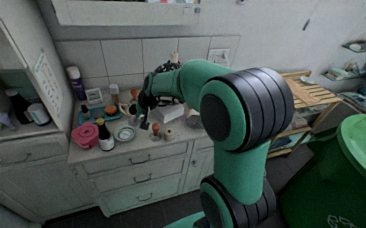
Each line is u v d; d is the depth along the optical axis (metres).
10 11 0.513
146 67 1.058
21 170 0.828
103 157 0.774
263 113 0.179
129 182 1.063
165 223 1.363
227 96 0.182
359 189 0.897
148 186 1.178
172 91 0.342
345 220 1.017
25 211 1.064
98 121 0.685
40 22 0.707
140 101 0.539
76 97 1.017
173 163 1.071
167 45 1.005
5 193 0.911
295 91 1.355
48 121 0.761
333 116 2.086
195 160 1.119
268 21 1.112
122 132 0.859
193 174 1.271
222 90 0.187
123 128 0.871
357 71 1.729
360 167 0.867
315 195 1.156
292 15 1.137
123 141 0.809
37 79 0.600
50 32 0.800
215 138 0.215
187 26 0.974
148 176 1.085
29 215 1.107
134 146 0.819
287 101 0.193
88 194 1.159
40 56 0.651
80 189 1.102
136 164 0.942
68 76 0.949
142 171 1.023
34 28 0.645
